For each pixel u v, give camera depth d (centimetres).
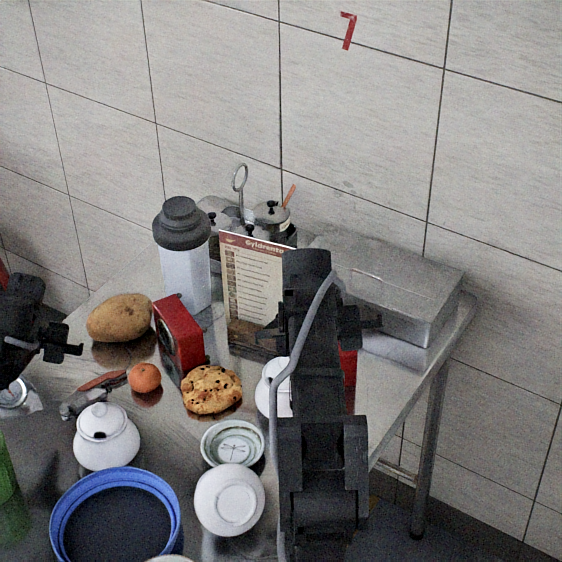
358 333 126.0
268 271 149.4
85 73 194.2
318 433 88.9
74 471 140.5
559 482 185.9
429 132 154.0
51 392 152.2
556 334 164.0
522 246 156.9
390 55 149.5
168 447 143.5
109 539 131.0
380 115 157.6
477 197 156.2
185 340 150.5
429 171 158.7
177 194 200.5
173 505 134.0
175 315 154.0
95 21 183.3
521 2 132.0
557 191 146.8
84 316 165.2
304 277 113.6
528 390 176.1
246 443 142.8
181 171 195.3
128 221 216.6
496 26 136.3
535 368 171.5
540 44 134.1
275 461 98.4
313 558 97.5
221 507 126.2
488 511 204.2
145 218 212.0
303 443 93.3
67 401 149.3
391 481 218.1
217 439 143.2
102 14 181.0
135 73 185.6
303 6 153.4
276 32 159.7
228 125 179.4
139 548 130.0
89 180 215.6
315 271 114.6
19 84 209.2
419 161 158.6
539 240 154.2
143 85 186.3
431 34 143.1
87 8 182.4
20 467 141.2
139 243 219.1
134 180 206.1
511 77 139.7
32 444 144.4
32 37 197.0
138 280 172.1
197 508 126.8
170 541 127.4
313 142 169.7
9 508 135.8
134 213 213.3
